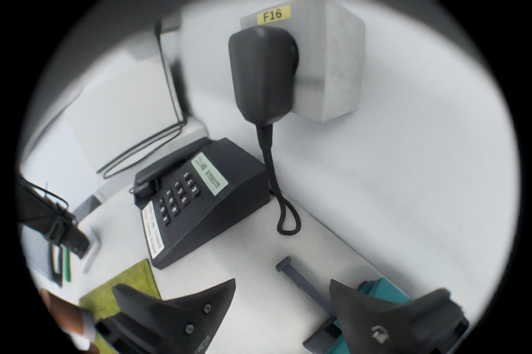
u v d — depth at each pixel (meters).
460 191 0.054
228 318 0.139
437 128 0.059
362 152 0.125
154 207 0.222
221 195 0.190
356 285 0.155
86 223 0.225
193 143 0.280
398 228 0.121
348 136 0.129
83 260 0.140
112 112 0.299
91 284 0.123
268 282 0.173
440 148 0.062
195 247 0.200
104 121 0.291
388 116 0.089
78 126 0.218
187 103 0.543
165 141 0.406
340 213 0.188
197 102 0.429
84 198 0.631
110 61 0.385
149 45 0.501
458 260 0.056
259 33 0.051
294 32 0.058
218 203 0.186
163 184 0.267
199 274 0.180
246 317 0.141
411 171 0.091
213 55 0.223
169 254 0.172
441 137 0.058
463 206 0.053
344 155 0.144
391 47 0.054
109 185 0.324
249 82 0.076
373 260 0.169
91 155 0.300
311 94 0.078
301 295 0.158
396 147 0.095
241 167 0.212
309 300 0.152
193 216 0.186
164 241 0.179
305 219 0.236
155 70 0.326
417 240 0.103
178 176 0.240
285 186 0.267
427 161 0.076
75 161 0.494
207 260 0.195
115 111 0.306
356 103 0.099
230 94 0.253
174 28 0.250
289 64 0.068
